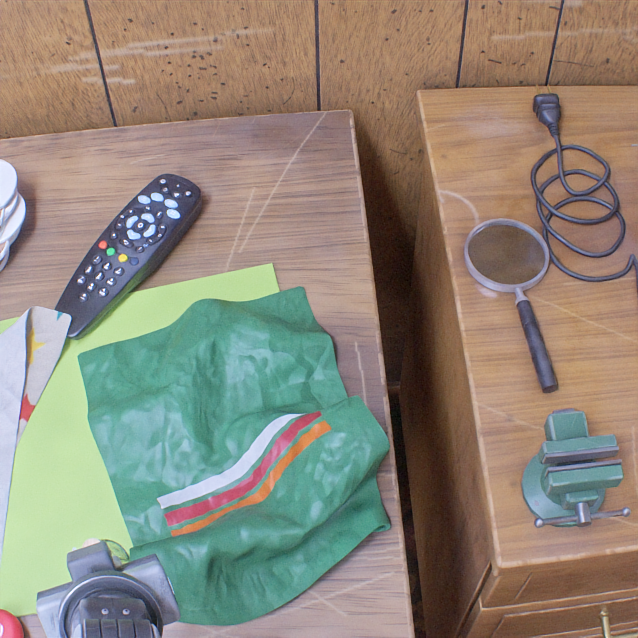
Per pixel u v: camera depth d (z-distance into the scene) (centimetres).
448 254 90.1
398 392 160.5
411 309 131.7
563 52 100.7
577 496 70.8
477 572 89.4
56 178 97.6
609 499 76.0
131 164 98.3
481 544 86.7
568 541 74.1
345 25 96.2
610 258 89.4
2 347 84.6
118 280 86.9
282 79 102.0
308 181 96.4
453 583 105.6
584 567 80.1
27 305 88.8
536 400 81.3
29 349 85.5
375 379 83.9
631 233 91.1
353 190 95.7
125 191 96.3
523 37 98.7
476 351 84.1
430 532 124.7
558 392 81.7
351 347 85.7
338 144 99.2
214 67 99.8
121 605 46.0
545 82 104.8
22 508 77.1
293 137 99.8
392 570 74.3
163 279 90.2
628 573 83.7
